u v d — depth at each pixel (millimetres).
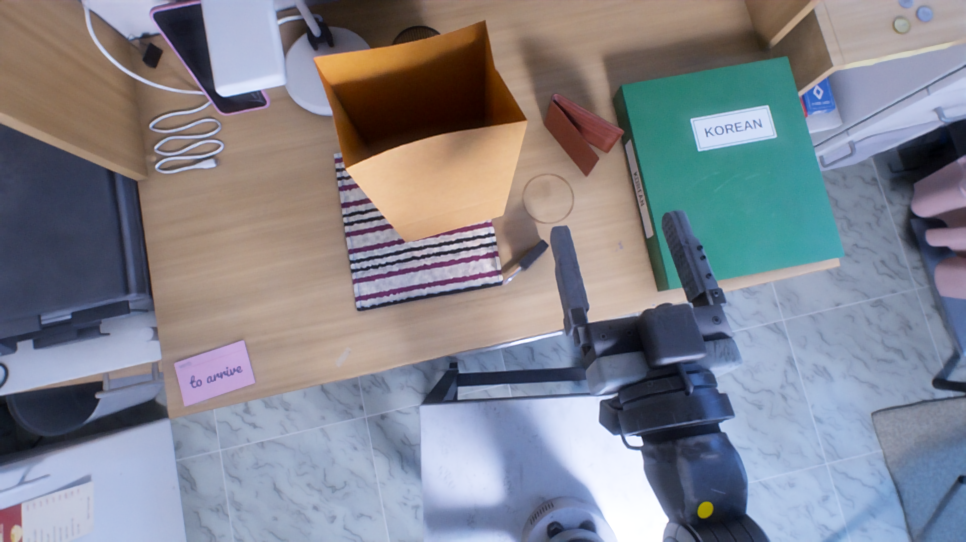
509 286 683
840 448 1374
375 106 479
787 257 649
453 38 398
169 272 681
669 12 742
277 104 715
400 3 739
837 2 681
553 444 720
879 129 1046
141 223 716
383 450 1360
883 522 1349
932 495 1354
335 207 696
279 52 384
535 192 702
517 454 717
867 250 1452
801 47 717
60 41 586
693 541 205
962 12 681
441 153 408
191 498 1338
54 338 748
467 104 529
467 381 1185
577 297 263
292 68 703
